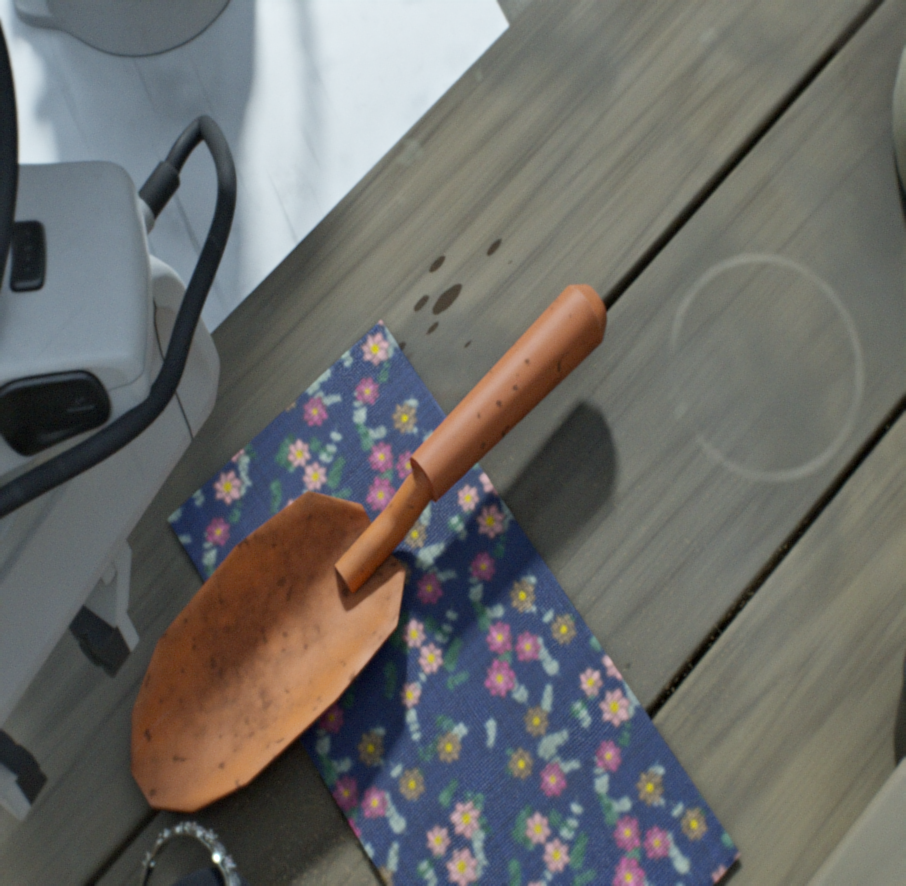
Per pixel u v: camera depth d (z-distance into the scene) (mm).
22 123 1093
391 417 852
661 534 832
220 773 781
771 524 832
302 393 857
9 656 552
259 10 1117
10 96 455
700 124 906
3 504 467
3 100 454
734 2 931
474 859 779
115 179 496
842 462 842
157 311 555
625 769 791
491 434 810
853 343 863
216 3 1110
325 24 1112
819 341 864
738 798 788
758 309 870
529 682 806
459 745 797
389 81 1097
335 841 787
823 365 859
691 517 834
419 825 785
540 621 815
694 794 787
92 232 483
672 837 780
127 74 1103
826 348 862
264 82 1099
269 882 781
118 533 580
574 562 828
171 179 574
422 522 833
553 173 899
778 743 795
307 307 876
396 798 789
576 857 778
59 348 461
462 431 805
